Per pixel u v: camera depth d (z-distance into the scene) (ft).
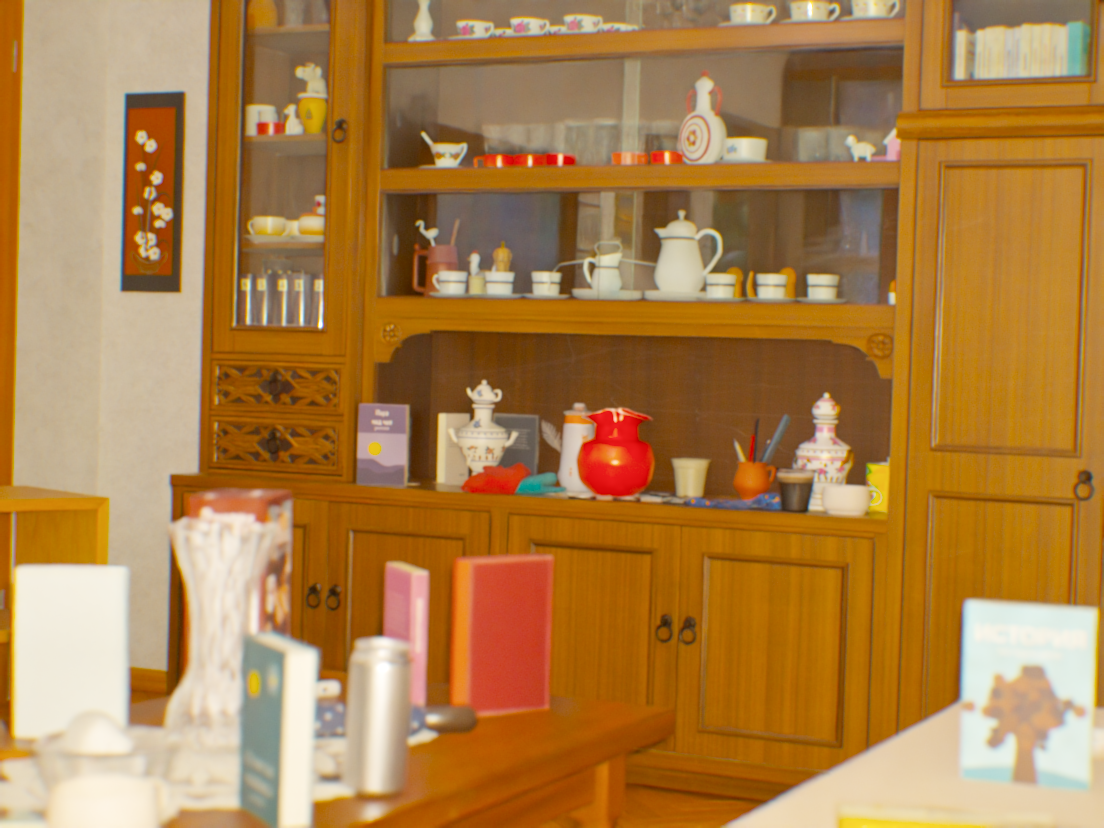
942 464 13.536
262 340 16.366
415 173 15.827
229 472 16.522
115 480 18.467
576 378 16.341
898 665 13.680
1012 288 13.314
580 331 15.226
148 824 6.085
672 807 14.155
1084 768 6.982
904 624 13.665
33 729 7.877
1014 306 13.310
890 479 13.692
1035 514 13.266
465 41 15.616
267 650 6.576
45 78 17.701
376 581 15.574
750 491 15.241
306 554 15.831
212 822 6.566
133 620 18.397
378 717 6.967
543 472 16.483
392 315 15.936
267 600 8.333
